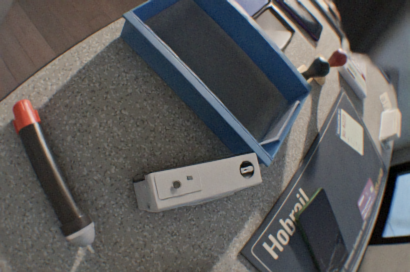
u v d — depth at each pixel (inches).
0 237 7.16
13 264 7.05
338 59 15.13
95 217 9.13
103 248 8.88
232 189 9.16
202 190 8.67
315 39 18.59
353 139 17.37
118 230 9.35
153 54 11.03
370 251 61.38
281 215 12.56
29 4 44.96
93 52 10.92
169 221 10.30
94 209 9.21
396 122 18.96
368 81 21.99
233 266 10.83
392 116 20.02
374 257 57.95
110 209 9.47
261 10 15.83
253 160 9.88
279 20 17.24
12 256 7.15
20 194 8.08
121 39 11.68
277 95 14.56
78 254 8.39
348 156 16.52
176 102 11.97
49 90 9.65
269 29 16.33
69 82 10.12
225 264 10.70
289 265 11.94
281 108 14.52
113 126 10.46
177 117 11.78
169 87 12.04
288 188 13.22
